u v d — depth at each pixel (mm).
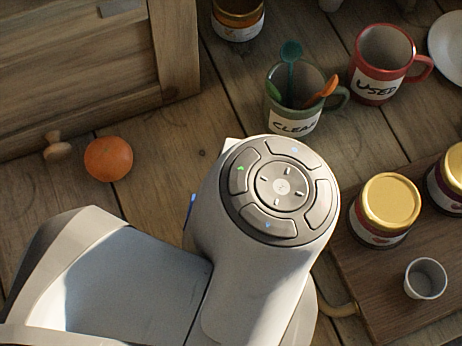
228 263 334
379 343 717
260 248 327
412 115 869
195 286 352
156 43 726
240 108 870
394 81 806
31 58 671
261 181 337
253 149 347
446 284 704
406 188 724
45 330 299
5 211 807
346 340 745
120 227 374
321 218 335
